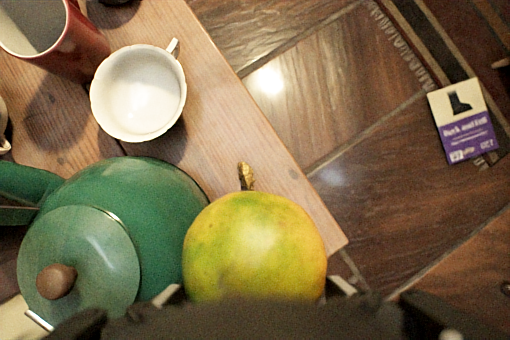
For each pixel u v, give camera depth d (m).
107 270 0.205
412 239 1.113
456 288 1.111
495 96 1.124
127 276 0.210
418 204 1.117
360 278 1.108
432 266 1.114
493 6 1.134
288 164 0.368
